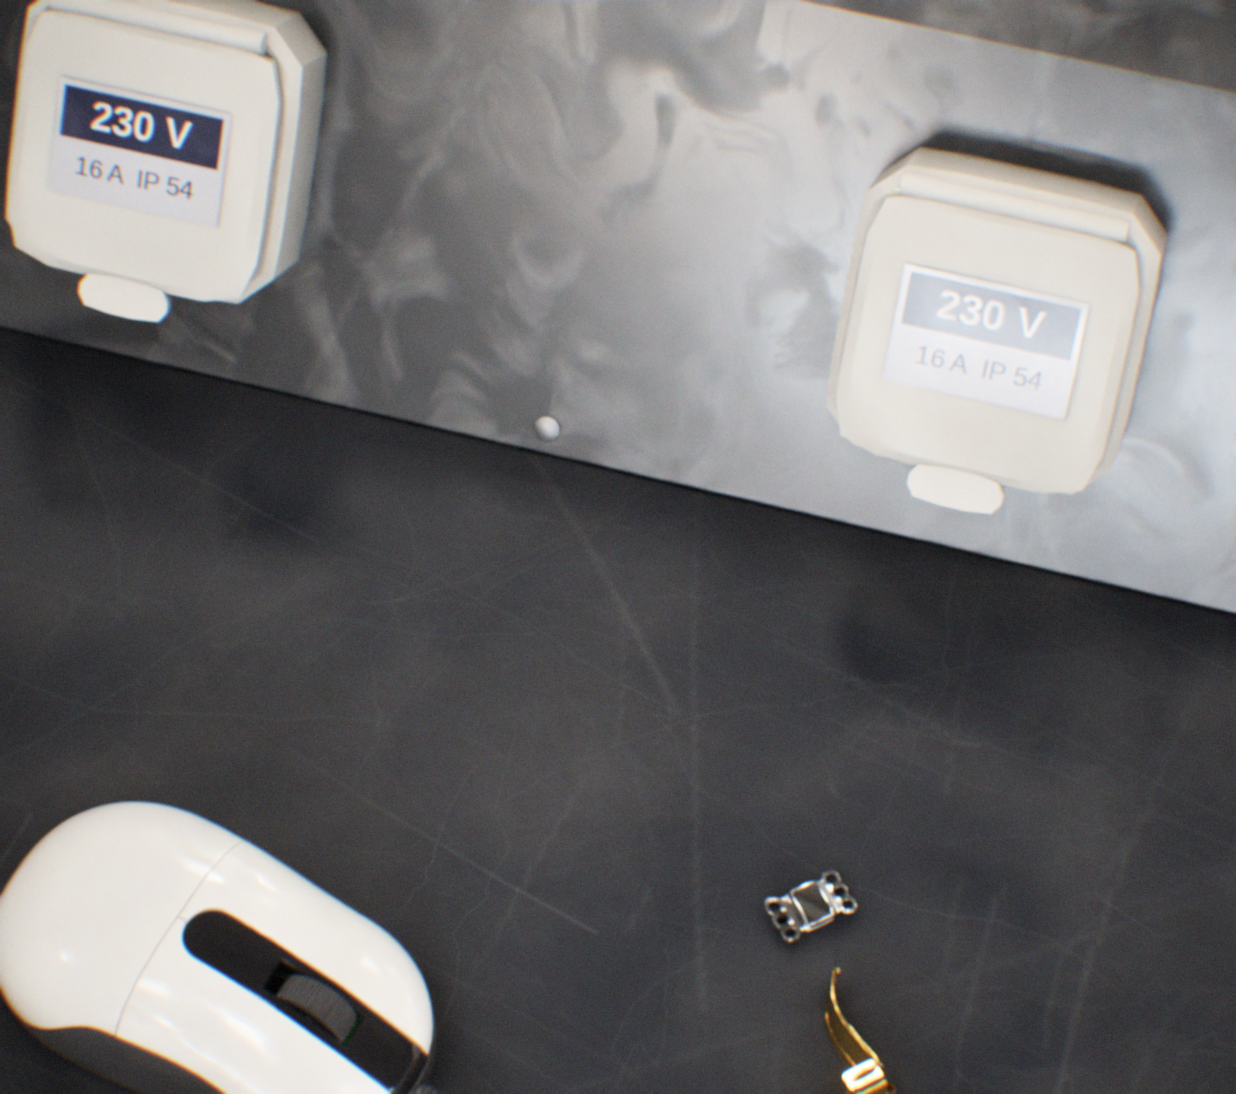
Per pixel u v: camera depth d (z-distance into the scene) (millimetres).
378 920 878
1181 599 925
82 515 941
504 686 913
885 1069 857
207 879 843
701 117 913
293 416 958
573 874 885
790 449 935
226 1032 827
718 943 875
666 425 940
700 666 916
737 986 868
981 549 932
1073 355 879
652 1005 866
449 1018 864
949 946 874
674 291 928
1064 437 887
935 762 901
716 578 931
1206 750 903
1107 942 875
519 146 925
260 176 912
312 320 952
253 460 950
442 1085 855
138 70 909
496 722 908
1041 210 871
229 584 930
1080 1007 865
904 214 878
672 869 885
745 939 875
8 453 952
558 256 932
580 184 925
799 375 928
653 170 920
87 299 933
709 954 873
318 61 922
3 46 947
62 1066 857
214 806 895
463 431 953
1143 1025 863
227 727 907
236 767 901
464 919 878
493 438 952
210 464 950
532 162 926
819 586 929
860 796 896
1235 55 888
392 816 893
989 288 879
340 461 950
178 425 956
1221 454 911
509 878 884
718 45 906
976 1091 854
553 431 945
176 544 936
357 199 939
